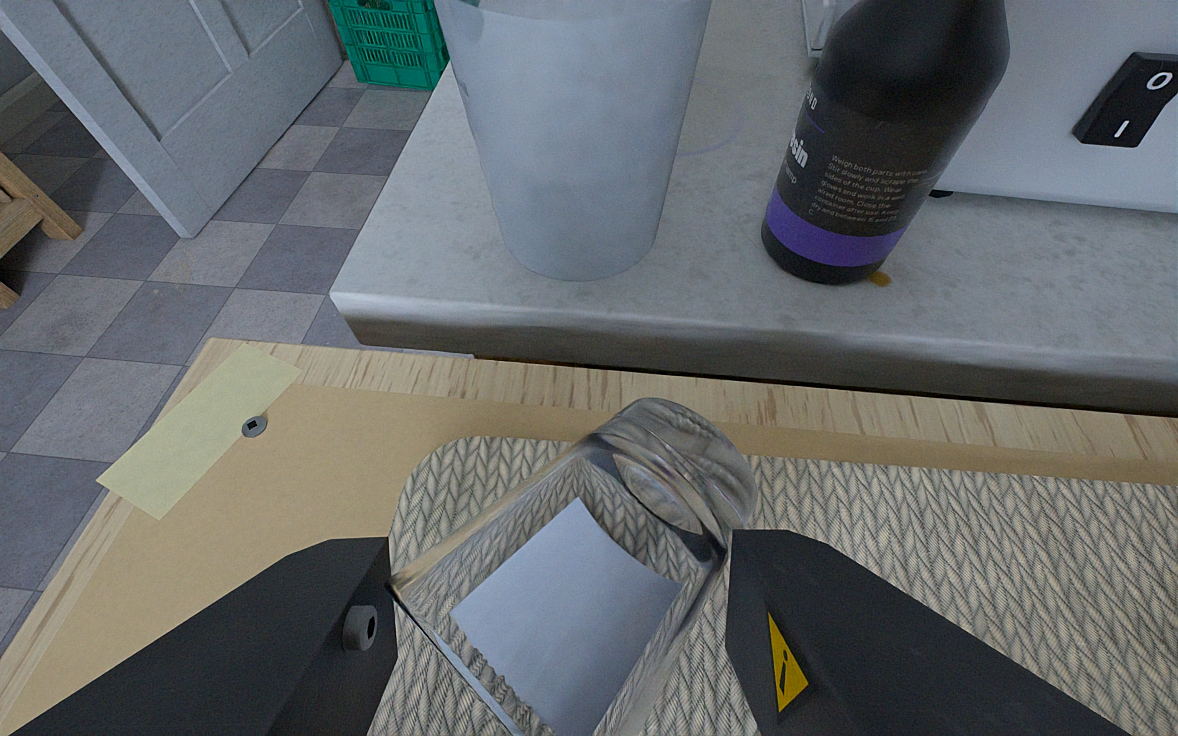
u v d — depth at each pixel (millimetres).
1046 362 162
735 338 168
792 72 251
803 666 66
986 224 189
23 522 1017
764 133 222
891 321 164
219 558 124
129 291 1360
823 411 146
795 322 164
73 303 1339
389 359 157
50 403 1170
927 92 118
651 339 174
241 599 75
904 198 142
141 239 1473
